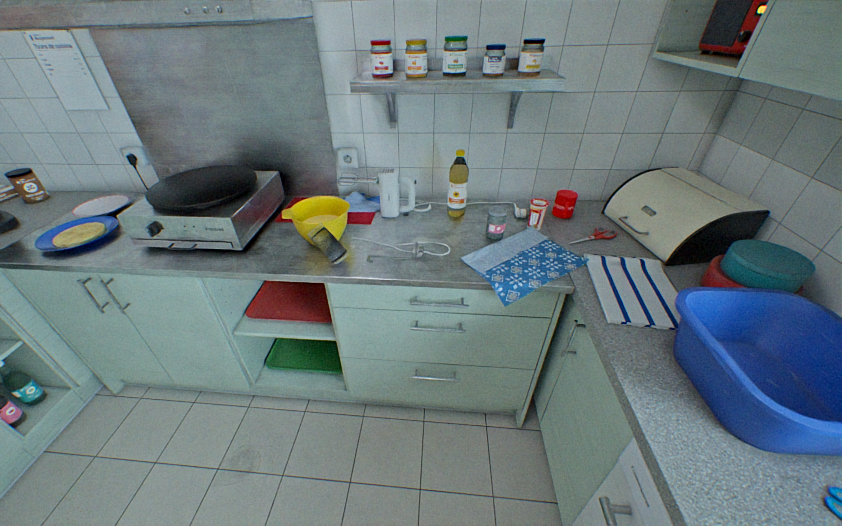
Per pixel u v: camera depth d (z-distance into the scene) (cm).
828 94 65.2
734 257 95.6
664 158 141.5
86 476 152.6
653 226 120.4
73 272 132.2
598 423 97.9
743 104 122.3
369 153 152.7
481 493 143.0
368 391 159.5
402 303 124.5
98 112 154.0
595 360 101.2
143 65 139.3
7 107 156.9
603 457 94.4
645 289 104.8
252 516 138.7
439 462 153.3
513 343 131.0
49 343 157.2
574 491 112.2
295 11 109.3
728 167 127.7
